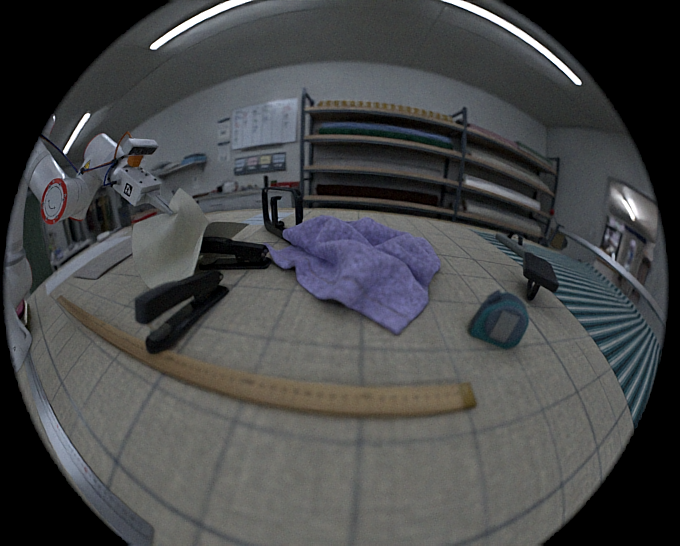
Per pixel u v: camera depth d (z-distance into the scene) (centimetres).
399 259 29.7
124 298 24.7
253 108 178.0
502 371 16.3
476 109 147.8
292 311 25.4
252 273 33.7
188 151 207.2
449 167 200.7
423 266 28.4
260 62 126.2
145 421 9.8
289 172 226.6
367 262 25.4
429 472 9.3
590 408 6.9
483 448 9.9
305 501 7.9
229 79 148.0
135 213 216.4
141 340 17.0
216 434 11.3
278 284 30.8
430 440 11.6
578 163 88.0
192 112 172.1
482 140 152.7
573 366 13.5
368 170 179.9
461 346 20.2
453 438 11.4
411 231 61.0
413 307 25.6
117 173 17.9
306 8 41.6
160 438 9.2
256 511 6.6
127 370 13.6
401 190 204.9
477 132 137.1
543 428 8.9
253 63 125.0
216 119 183.7
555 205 158.9
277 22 56.6
